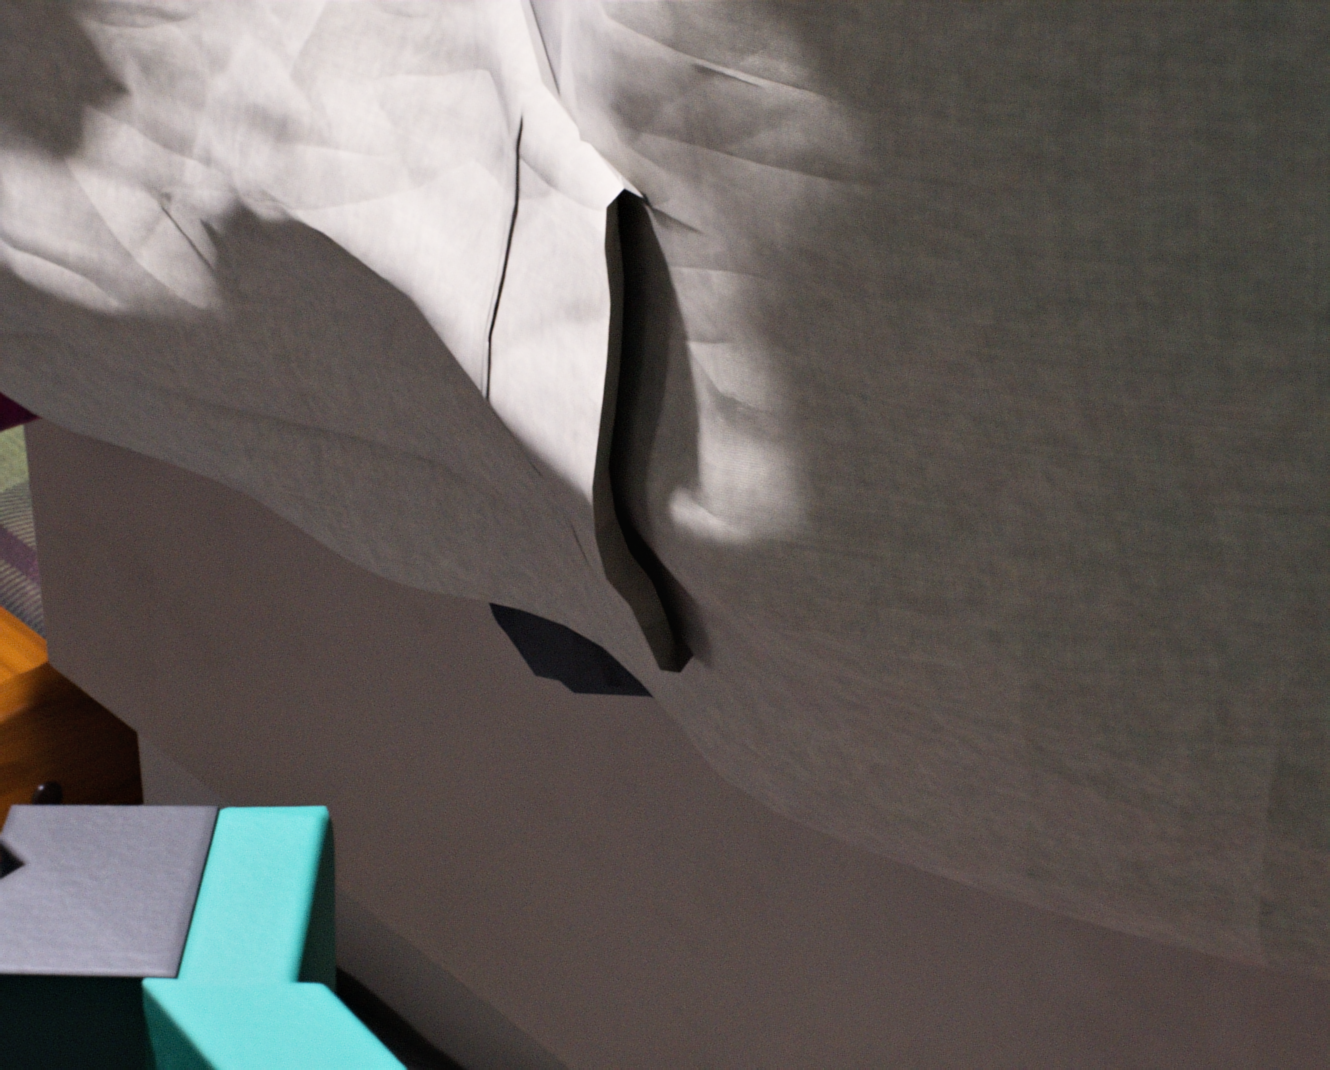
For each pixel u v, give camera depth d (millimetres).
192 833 161
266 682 1042
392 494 661
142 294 675
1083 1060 777
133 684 1117
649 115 501
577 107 517
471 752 956
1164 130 473
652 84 498
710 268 506
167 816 162
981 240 482
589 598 615
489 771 951
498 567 641
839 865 831
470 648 940
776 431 511
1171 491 501
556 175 522
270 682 1040
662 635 553
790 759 555
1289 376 490
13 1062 152
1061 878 552
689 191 503
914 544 512
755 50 483
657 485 527
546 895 946
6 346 755
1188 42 468
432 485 646
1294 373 489
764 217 494
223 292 656
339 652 1000
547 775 927
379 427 638
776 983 868
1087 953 765
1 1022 151
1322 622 510
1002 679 520
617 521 538
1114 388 492
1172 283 484
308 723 1028
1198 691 517
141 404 721
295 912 155
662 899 899
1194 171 476
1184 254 481
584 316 522
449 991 1072
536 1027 972
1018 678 520
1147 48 469
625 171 512
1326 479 498
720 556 522
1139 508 503
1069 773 532
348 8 597
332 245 601
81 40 661
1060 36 469
